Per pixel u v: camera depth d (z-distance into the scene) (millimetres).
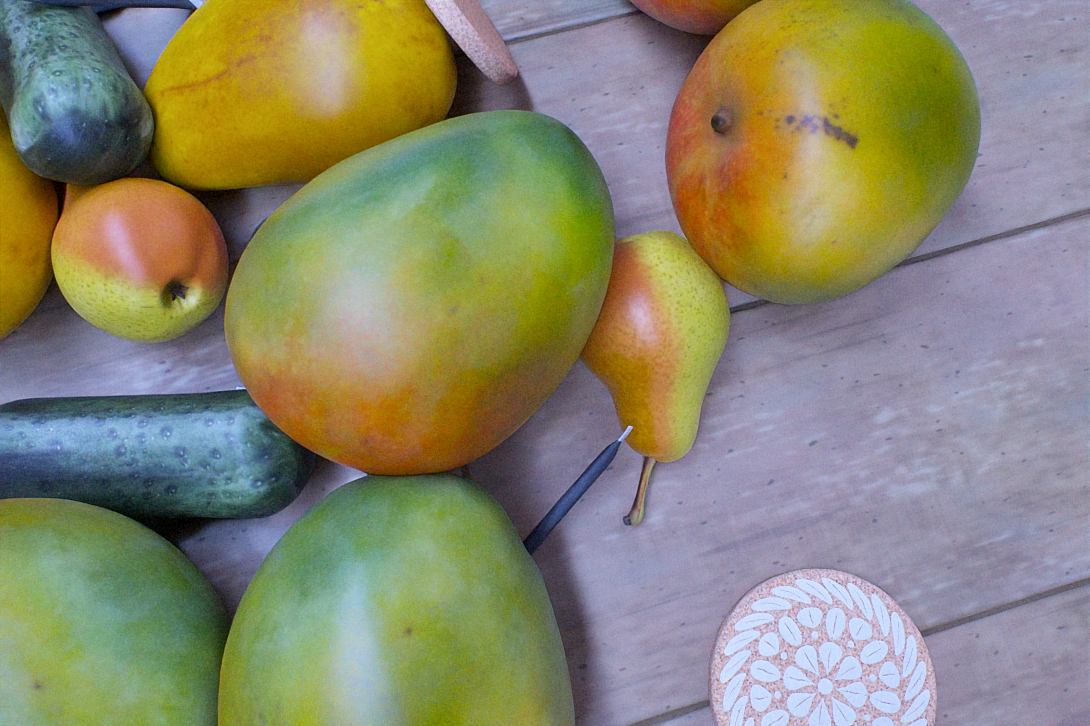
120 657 336
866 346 479
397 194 328
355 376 323
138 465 401
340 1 414
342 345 320
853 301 485
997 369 479
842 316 482
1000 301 488
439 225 325
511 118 356
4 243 404
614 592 446
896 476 464
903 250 409
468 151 338
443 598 331
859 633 435
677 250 418
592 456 460
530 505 454
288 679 322
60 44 417
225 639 370
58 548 348
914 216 396
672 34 517
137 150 422
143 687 338
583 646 439
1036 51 523
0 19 438
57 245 412
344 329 319
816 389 473
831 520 458
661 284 407
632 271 410
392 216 324
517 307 335
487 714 328
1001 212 499
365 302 318
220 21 426
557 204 345
